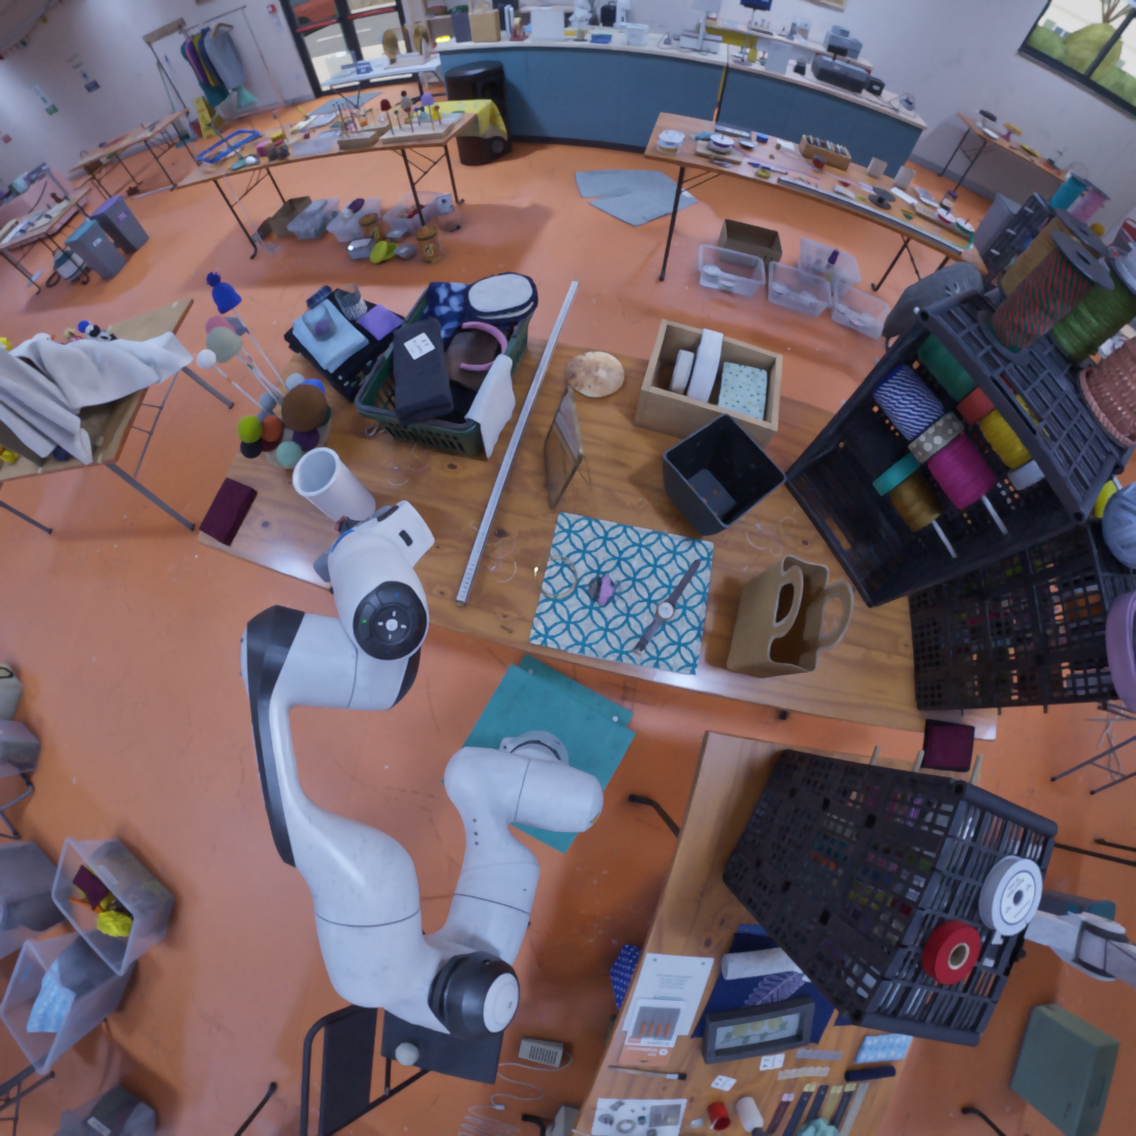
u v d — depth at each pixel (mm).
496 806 583
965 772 750
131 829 1353
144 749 1484
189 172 3516
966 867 303
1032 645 558
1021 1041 878
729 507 973
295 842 312
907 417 634
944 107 2480
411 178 1938
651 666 869
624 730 991
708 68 1987
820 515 968
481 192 2622
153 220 3123
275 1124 902
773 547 946
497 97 2343
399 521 497
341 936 291
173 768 1465
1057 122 1985
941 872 305
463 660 1628
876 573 912
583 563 939
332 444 1057
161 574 1759
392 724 1553
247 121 4002
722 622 897
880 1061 528
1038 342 457
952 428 580
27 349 754
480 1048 809
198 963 1165
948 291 553
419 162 2870
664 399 920
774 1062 562
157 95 3530
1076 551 442
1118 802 1208
